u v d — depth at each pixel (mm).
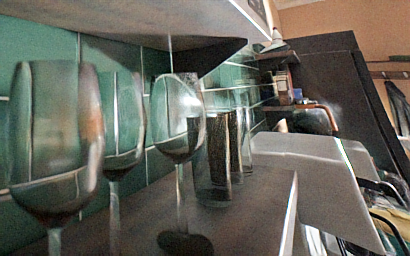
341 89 1956
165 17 362
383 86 3393
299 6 4217
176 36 486
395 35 3405
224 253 263
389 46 3420
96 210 387
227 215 341
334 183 626
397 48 3376
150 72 585
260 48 1914
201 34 478
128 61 529
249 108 1276
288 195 393
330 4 3911
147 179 503
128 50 537
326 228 625
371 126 1824
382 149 1779
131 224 337
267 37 541
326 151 711
